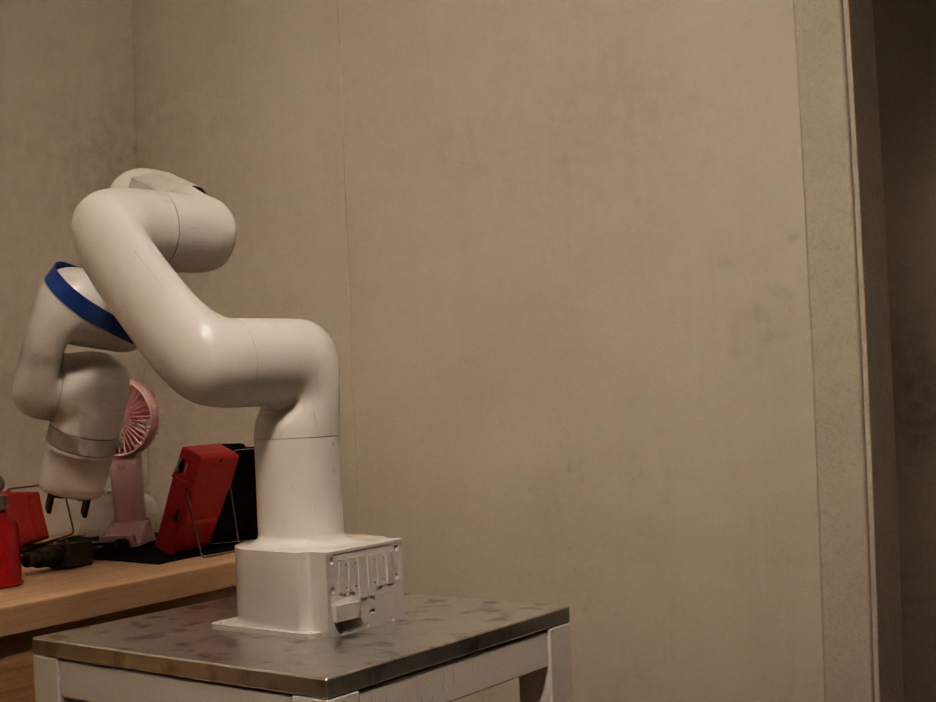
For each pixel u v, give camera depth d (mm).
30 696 1274
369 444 1826
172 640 1174
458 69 1740
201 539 1601
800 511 1508
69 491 1458
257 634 1189
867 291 1471
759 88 1525
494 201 1715
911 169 2795
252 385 1163
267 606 1186
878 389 1494
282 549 1192
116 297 1197
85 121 1966
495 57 1711
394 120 1796
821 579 1483
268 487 1213
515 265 1700
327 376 1224
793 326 1509
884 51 2819
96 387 1426
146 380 2049
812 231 1481
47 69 1906
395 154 1796
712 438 1563
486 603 1306
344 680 1012
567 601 1668
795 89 1502
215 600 1393
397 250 1796
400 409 1798
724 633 1559
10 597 1293
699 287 1569
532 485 1692
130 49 2048
